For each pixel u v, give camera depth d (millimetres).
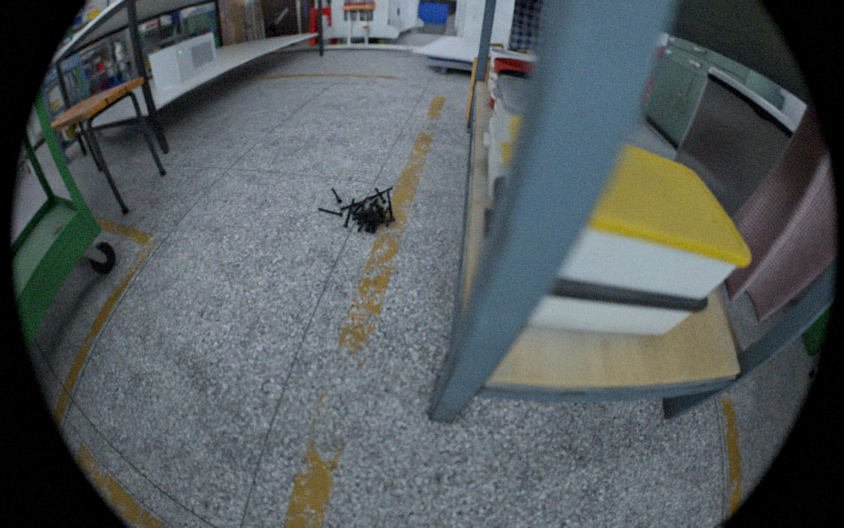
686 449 354
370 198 827
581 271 263
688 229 214
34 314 238
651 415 428
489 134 517
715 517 202
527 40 1000
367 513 322
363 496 342
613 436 410
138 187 842
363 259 685
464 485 365
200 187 848
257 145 1054
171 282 574
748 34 124
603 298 268
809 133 169
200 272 608
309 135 1115
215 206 782
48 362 288
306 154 1006
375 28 2482
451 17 8084
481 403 470
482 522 318
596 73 81
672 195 255
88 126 472
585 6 65
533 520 314
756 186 562
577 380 289
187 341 480
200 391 415
